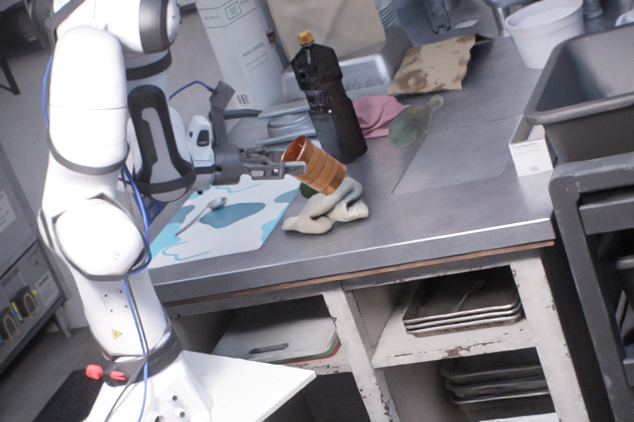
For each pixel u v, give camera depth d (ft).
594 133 8.470
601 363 9.030
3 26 14.010
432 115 10.840
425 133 10.562
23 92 15.185
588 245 8.650
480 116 10.508
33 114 15.292
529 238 8.791
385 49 11.503
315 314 10.491
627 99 8.221
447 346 9.726
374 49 11.555
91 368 7.658
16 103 15.278
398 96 11.453
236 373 8.101
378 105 10.865
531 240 8.795
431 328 9.833
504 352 11.199
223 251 9.829
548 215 8.723
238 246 9.822
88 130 7.107
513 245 8.883
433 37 12.493
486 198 9.225
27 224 15.792
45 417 14.808
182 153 8.391
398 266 9.176
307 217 9.486
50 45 7.278
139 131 8.060
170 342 7.624
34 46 13.763
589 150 8.544
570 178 8.445
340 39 11.608
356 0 11.516
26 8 13.534
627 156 8.387
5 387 15.825
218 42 11.900
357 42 11.634
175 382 7.626
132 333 7.486
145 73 7.864
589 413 9.652
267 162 8.915
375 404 10.027
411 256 9.074
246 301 9.886
